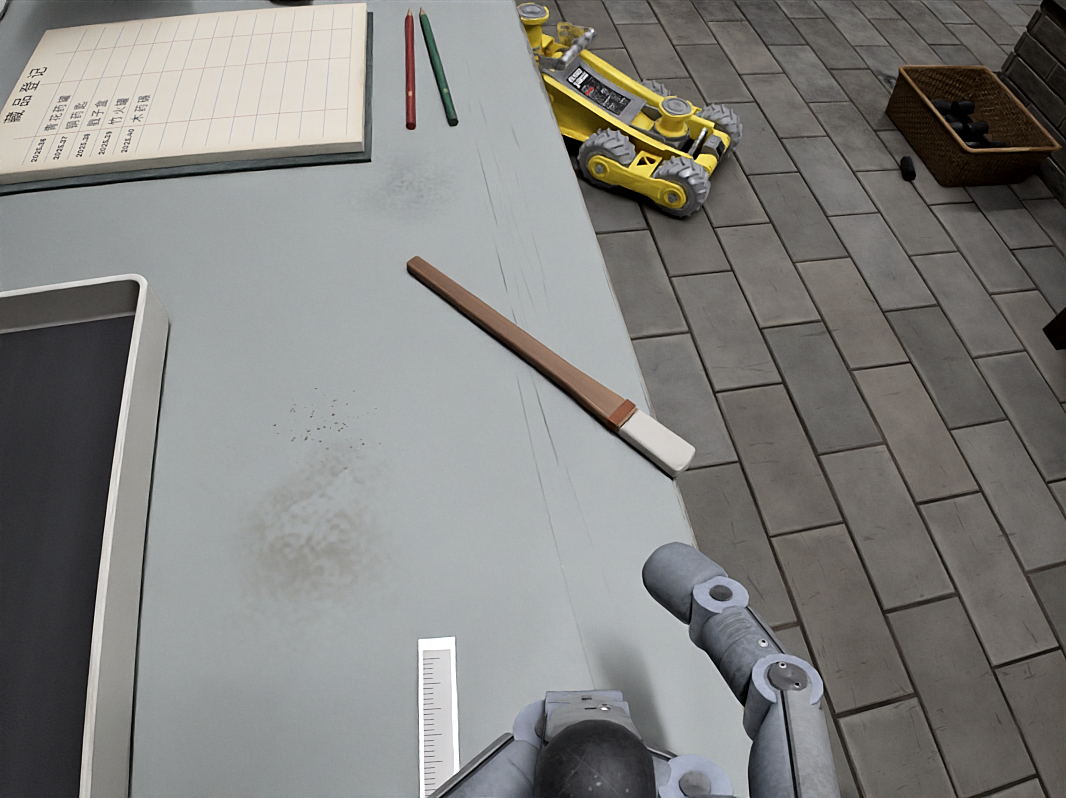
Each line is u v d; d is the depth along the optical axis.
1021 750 0.960
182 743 0.257
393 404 0.346
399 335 0.370
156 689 0.267
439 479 0.325
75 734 0.247
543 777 0.099
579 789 0.094
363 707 0.269
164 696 0.266
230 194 0.423
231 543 0.302
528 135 0.468
